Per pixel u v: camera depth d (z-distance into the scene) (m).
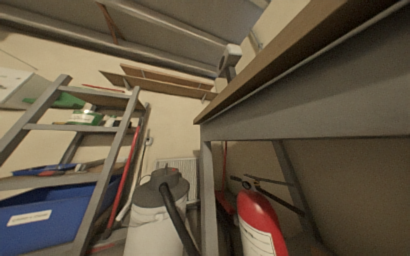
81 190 0.617
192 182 0.833
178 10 0.869
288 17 0.579
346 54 0.067
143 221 0.339
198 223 0.560
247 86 0.137
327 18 0.062
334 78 0.071
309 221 0.361
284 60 0.093
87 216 0.399
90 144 0.757
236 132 0.173
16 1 0.810
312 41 0.076
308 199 0.413
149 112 1.025
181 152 0.962
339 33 0.070
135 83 0.996
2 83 0.638
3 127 0.645
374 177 0.287
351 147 0.329
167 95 1.194
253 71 0.116
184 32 0.911
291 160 0.486
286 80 0.103
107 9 0.861
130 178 0.751
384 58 0.054
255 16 0.912
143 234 0.325
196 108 1.260
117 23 0.963
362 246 0.292
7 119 0.666
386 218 0.265
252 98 0.146
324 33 0.070
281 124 0.102
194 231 0.510
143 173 0.791
